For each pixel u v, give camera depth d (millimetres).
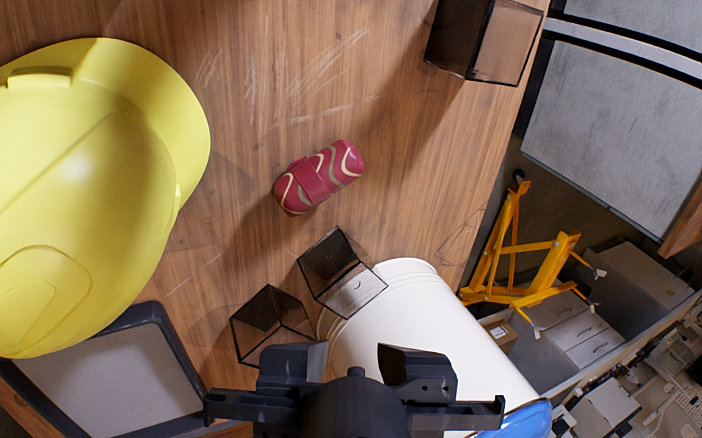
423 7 363
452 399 197
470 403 204
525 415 376
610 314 2863
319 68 357
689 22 943
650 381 2538
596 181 1394
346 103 391
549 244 1773
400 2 351
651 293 2535
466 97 452
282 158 398
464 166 523
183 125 324
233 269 458
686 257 3188
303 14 322
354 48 360
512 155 1890
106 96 257
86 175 200
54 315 206
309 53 345
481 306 2757
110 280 221
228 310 496
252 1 299
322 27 336
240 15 302
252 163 387
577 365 2009
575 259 3029
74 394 459
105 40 263
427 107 437
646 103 1152
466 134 488
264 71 338
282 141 386
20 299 185
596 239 2992
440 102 441
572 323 2275
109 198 210
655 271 2753
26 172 185
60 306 206
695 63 962
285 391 202
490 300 2132
